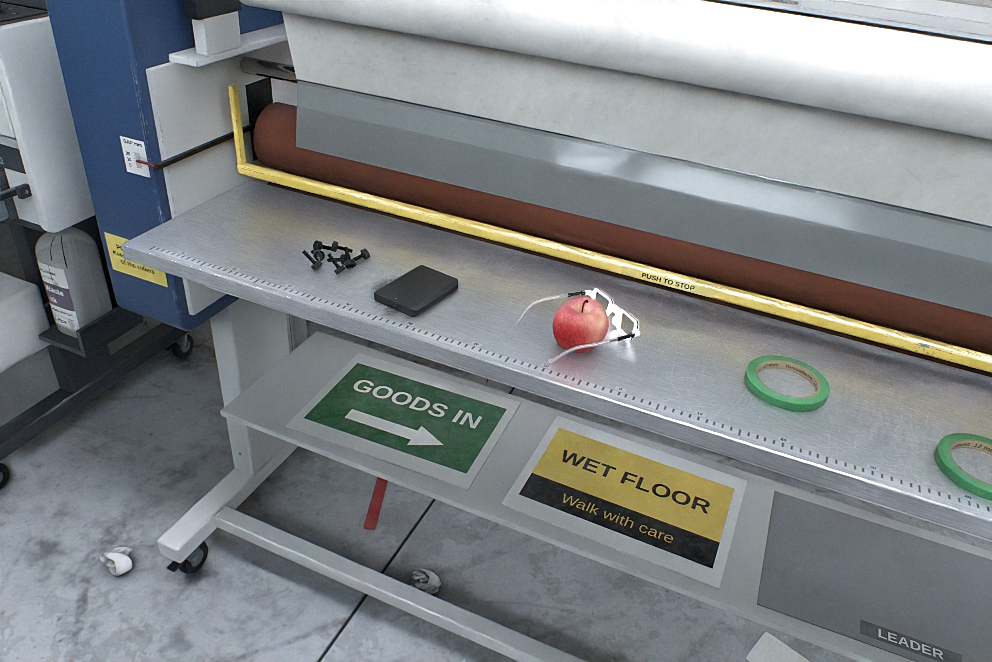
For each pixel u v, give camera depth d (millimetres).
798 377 997
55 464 1995
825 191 1011
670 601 1768
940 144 906
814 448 880
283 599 1701
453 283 1113
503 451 1579
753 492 1527
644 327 1074
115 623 1620
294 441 1568
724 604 1296
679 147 1056
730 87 892
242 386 1677
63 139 1392
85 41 1131
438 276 1125
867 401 963
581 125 1098
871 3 2177
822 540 1428
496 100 1130
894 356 1055
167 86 1170
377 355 1832
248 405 1645
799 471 869
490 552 1853
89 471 1983
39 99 1325
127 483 1958
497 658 1616
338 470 2051
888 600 1320
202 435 2128
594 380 961
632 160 2706
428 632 1657
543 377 959
